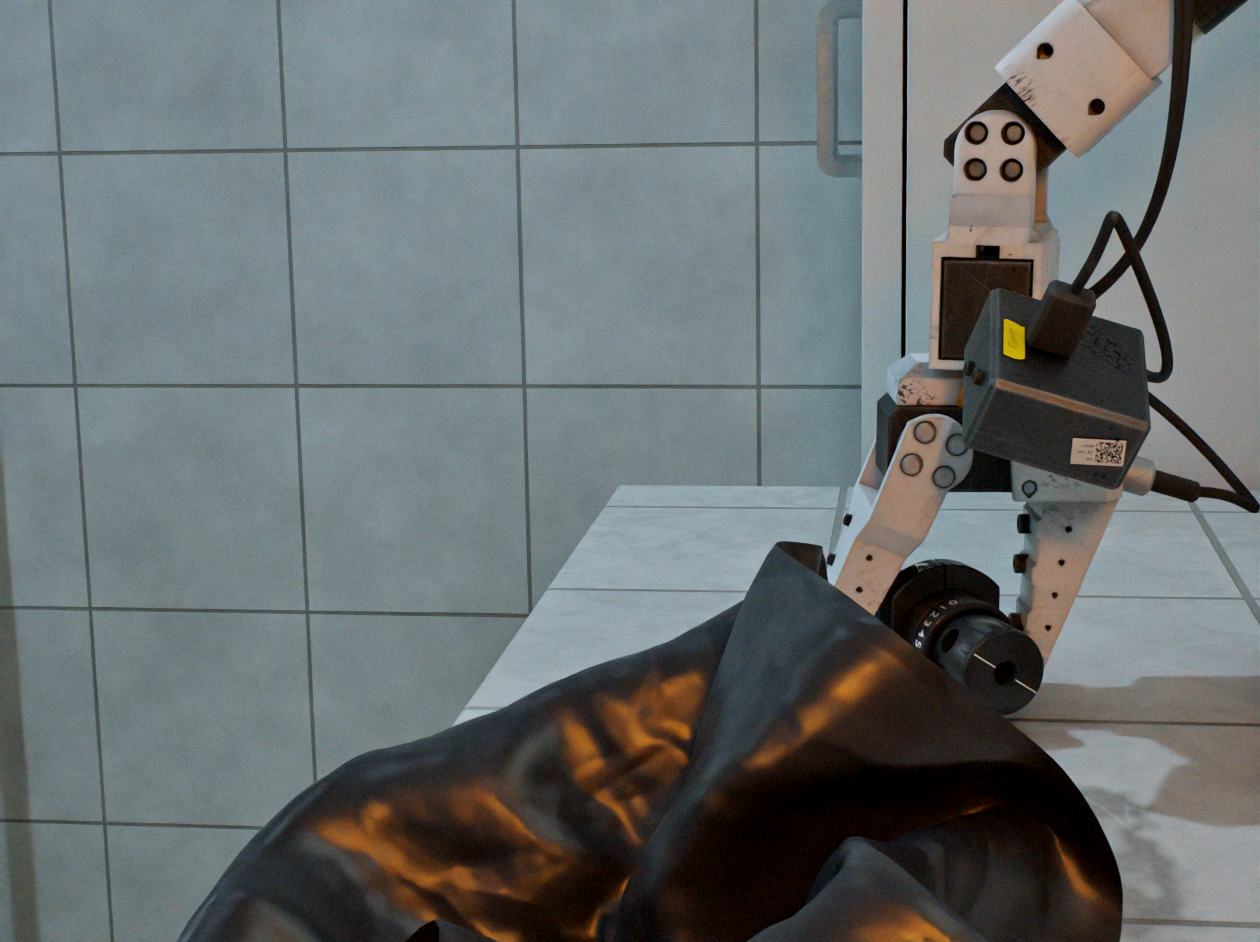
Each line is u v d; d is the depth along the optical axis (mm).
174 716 1950
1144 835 542
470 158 1818
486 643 1897
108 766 1968
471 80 1805
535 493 1865
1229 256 963
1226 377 974
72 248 1879
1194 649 708
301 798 440
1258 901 499
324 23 1813
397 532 1889
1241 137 953
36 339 1900
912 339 989
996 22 958
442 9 1797
